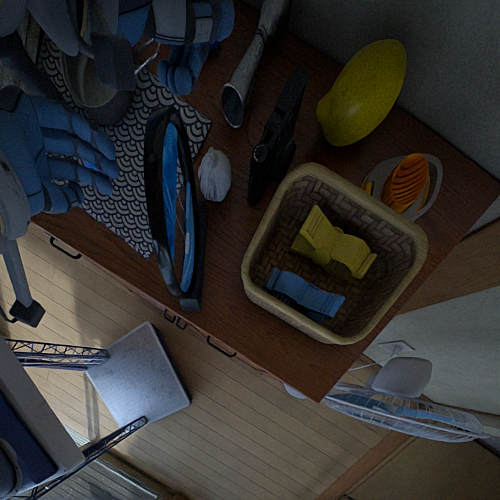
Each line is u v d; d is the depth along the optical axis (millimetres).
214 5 141
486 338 479
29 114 121
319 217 243
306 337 344
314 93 245
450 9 168
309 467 1324
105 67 107
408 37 193
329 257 268
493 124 212
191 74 172
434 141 242
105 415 1445
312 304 285
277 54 237
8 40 197
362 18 197
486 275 346
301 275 308
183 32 143
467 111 214
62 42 117
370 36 205
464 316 461
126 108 270
